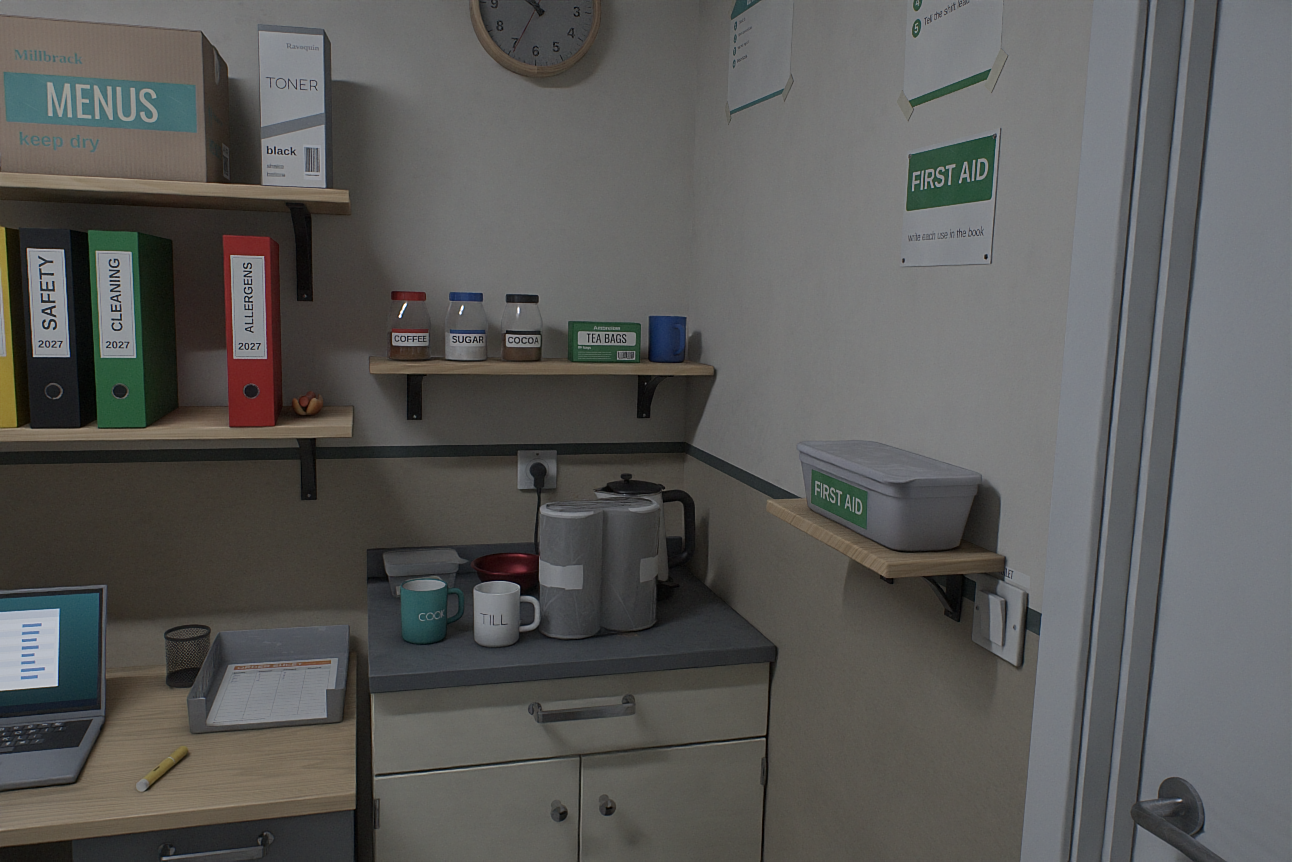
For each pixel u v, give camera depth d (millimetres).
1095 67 959
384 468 2072
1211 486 921
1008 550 1119
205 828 1514
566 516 1707
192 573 1999
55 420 1613
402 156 1995
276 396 1770
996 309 1135
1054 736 1028
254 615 2043
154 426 1665
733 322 1939
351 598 2091
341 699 1750
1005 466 1123
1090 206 968
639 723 1716
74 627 1731
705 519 2113
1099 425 961
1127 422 958
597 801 1716
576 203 2101
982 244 1155
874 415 1409
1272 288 856
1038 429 1067
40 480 1901
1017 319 1099
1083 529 983
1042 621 1044
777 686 1753
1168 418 955
